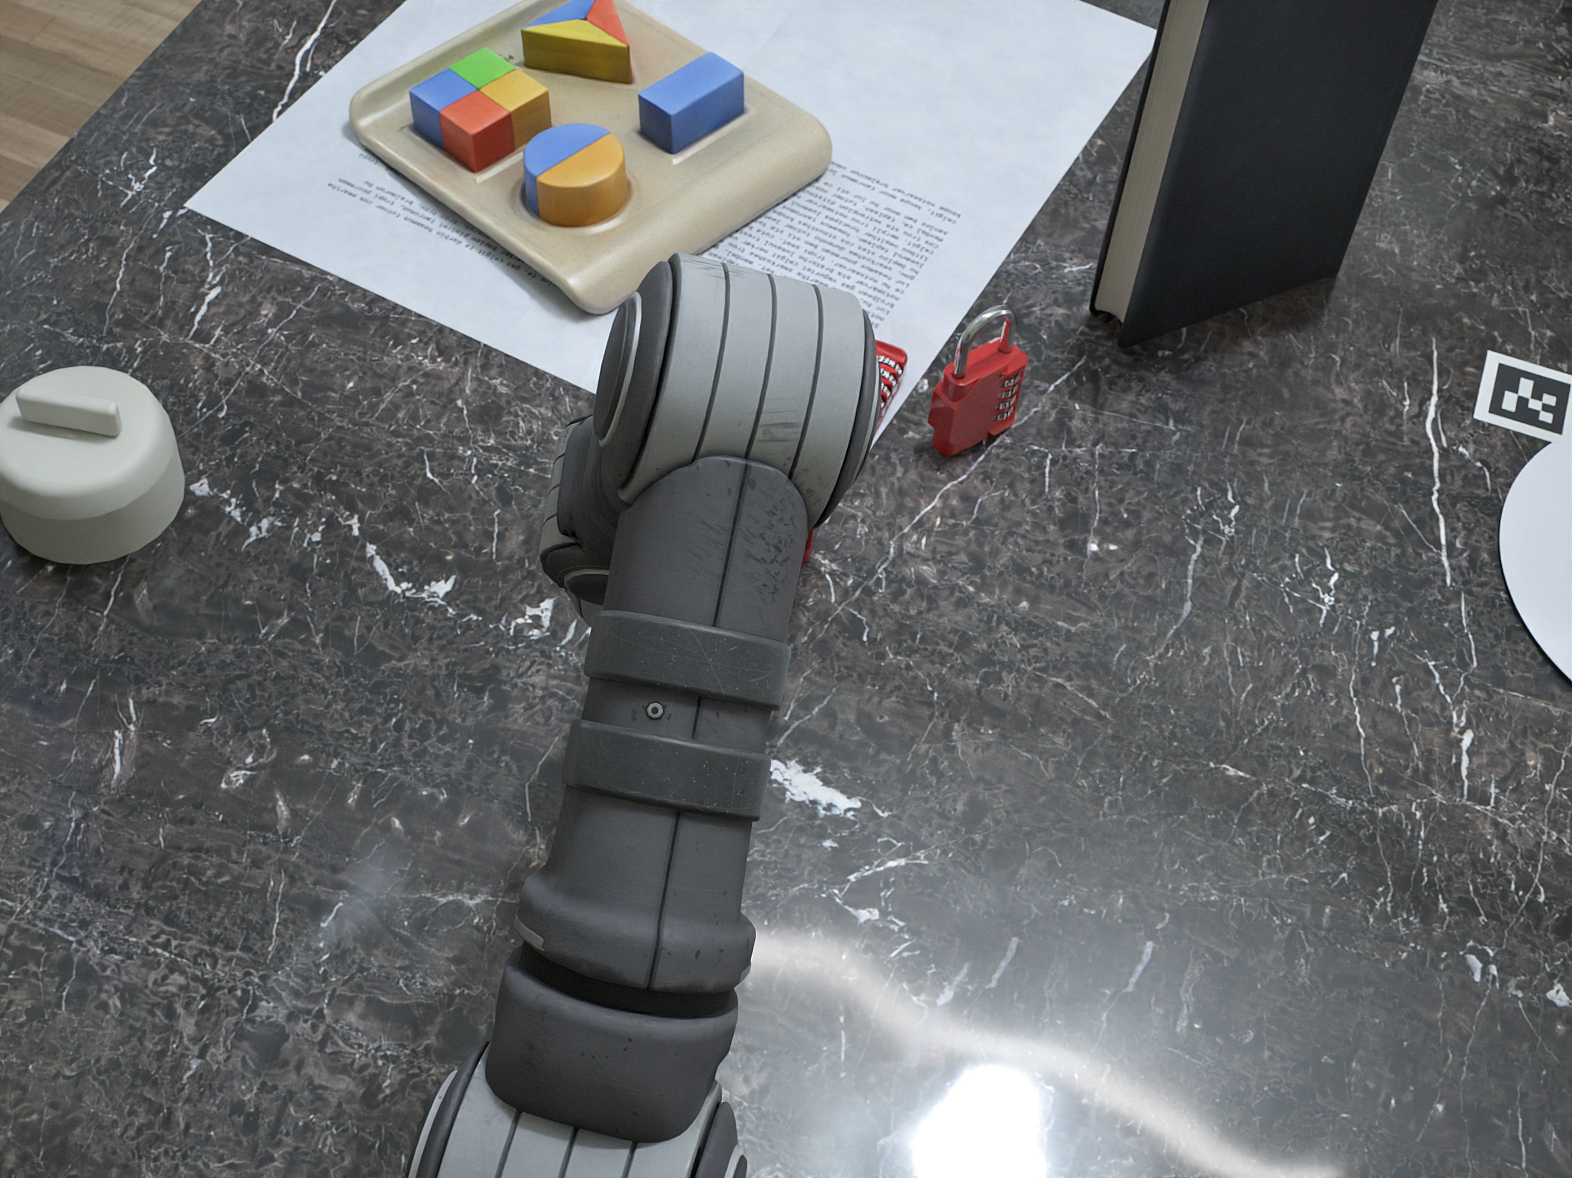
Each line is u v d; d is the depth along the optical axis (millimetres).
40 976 801
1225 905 851
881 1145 781
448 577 926
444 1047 794
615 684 480
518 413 985
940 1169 777
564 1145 473
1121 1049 810
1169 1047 812
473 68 1075
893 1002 816
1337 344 1045
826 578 938
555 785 866
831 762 880
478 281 1034
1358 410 1019
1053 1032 813
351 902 828
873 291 1046
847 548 949
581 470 608
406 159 1068
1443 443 1010
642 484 486
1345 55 941
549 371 1001
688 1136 477
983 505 969
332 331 1009
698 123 1070
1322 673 923
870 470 977
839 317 488
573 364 1005
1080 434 998
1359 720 909
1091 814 873
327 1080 783
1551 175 1132
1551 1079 813
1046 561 951
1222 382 1024
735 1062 798
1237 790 884
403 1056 791
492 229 1035
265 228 1047
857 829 862
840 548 949
